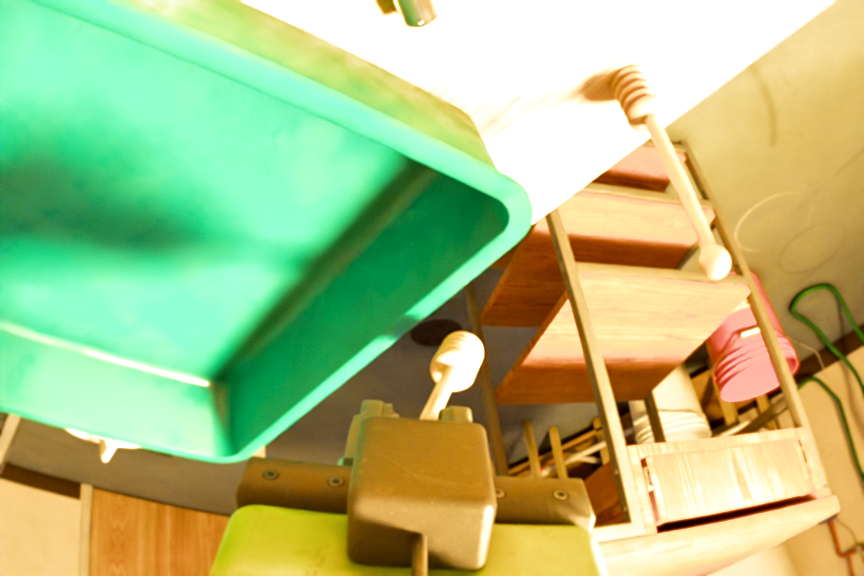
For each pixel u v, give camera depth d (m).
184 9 0.198
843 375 2.666
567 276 1.193
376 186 0.322
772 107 1.502
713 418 3.085
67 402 0.382
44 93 0.243
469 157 0.240
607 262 1.535
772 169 1.702
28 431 2.536
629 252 1.512
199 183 0.303
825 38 1.315
